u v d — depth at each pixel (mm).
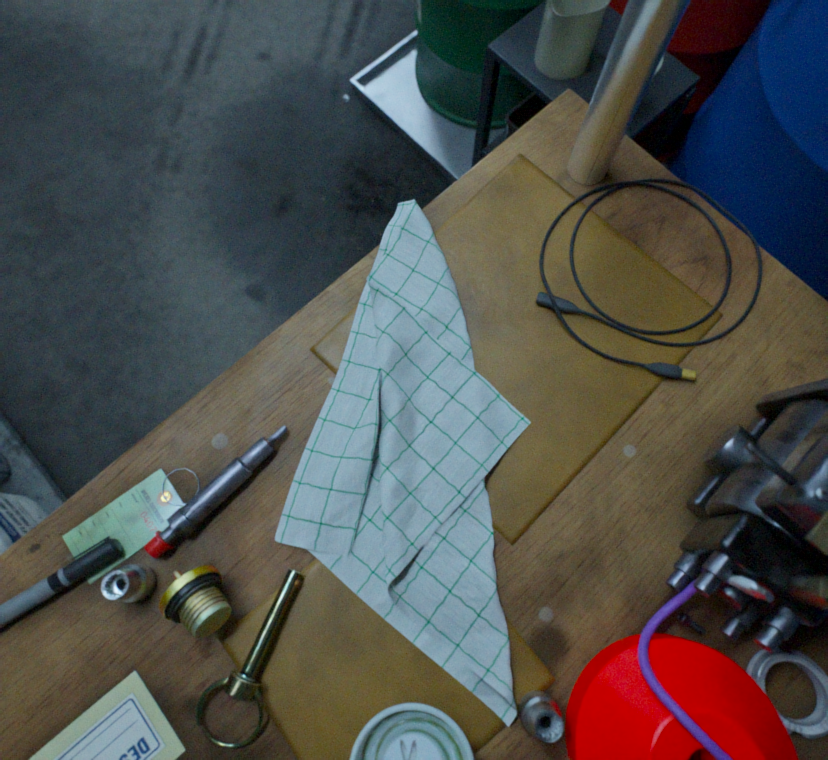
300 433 565
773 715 460
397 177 1644
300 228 1606
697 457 555
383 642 516
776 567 432
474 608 519
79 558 524
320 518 536
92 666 514
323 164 1657
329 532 536
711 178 1207
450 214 624
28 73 1743
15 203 1635
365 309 596
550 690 505
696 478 550
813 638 514
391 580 512
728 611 486
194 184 1645
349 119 1694
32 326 1541
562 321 581
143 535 541
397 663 512
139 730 499
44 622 524
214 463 558
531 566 531
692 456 555
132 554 538
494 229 619
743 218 1168
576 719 467
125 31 1781
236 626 521
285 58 1752
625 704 449
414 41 1749
